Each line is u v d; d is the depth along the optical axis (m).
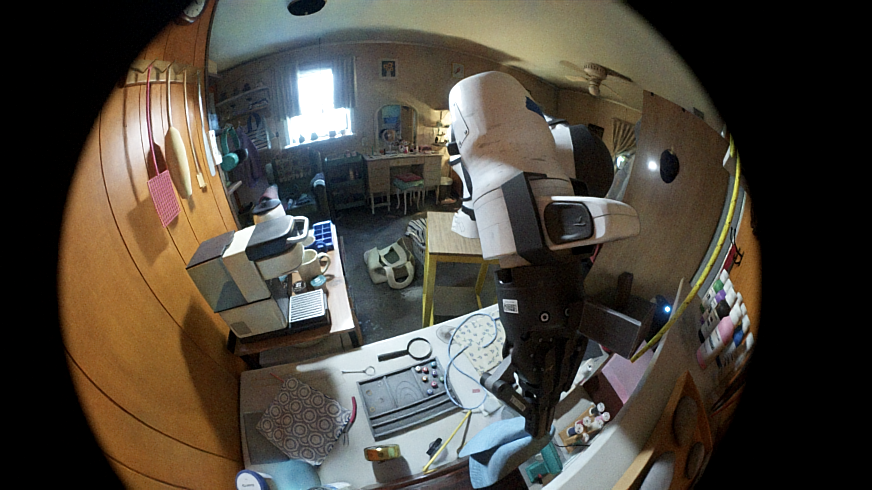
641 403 0.084
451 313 1.298
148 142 0.147
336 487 0.242
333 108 1.997
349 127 2.307
